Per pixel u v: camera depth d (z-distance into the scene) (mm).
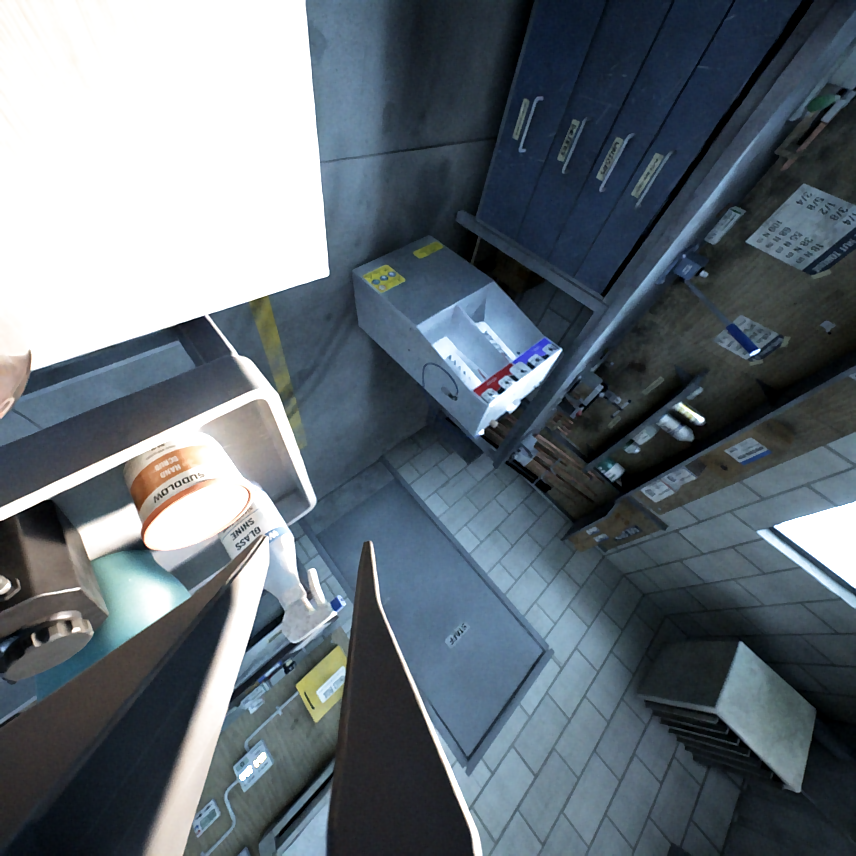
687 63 832
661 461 2062
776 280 1327
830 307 1256
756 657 1867
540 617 2562
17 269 209
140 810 64
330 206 1140
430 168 1302
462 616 2508
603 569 2841
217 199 253
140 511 357
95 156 198
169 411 333
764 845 1863
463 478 3156
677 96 871
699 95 842
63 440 304
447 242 1674
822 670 1965
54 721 56
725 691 1752
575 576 2776
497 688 2287
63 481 286
